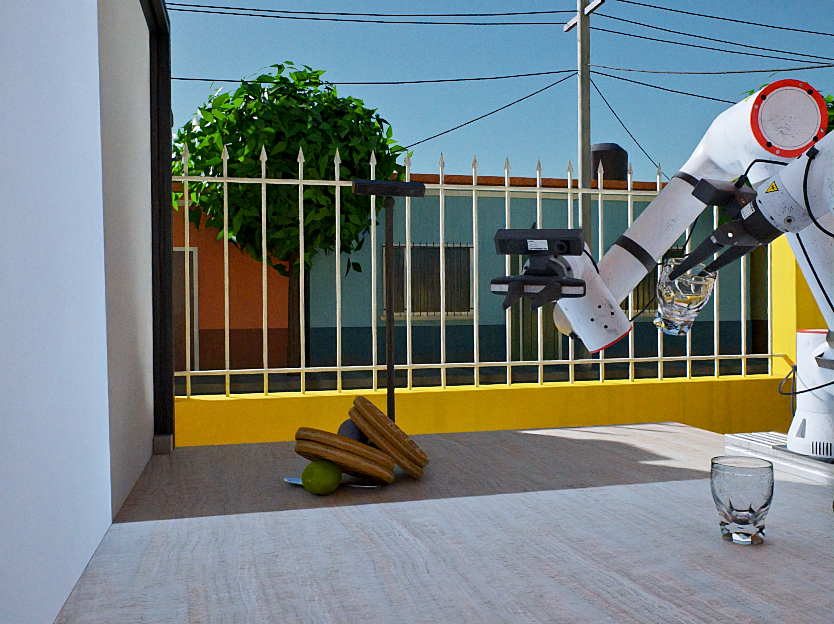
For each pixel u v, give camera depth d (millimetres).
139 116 1410
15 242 621
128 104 1270
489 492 1221
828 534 987
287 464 1448
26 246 653
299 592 804
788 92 1100
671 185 1281
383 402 2643
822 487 1234
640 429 1807
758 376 3117
